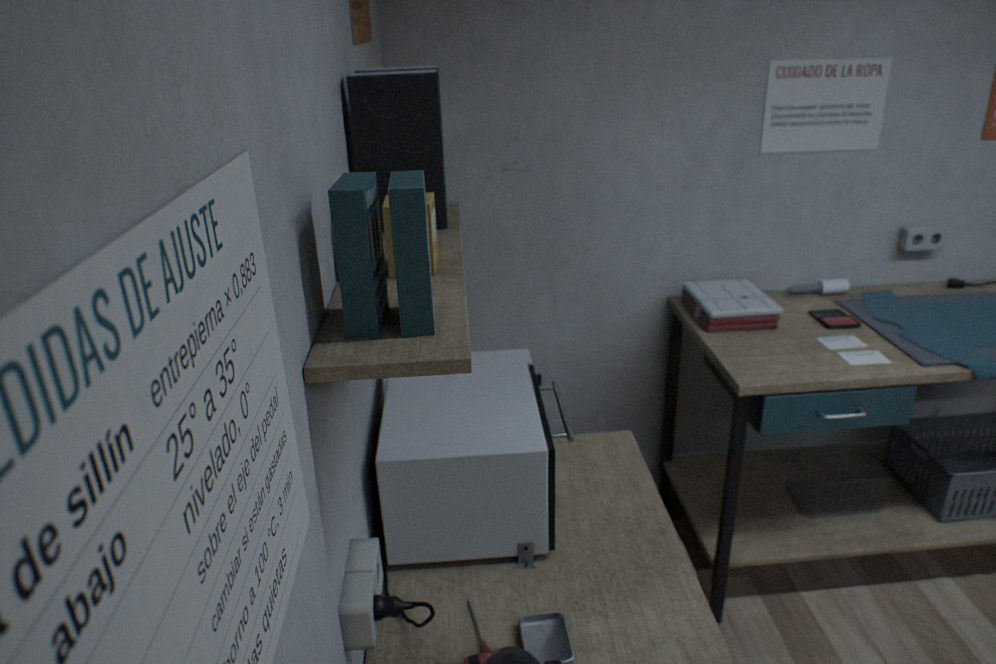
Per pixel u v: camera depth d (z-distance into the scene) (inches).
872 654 86.61
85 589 13.91
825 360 82.16
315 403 37.59
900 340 85.68
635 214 97.35
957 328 88.11
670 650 47.37
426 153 54.12
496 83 89.32
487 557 55.14
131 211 17.32
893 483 103.88
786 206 98.41
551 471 52.57
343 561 42.83
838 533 94.43
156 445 17.62
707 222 98.52
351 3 60.09
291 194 34.71
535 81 89.56
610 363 106.14
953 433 115.92
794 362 81.96
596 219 97.24
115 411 15.63
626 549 56.58
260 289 27.79
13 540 11.78
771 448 114.36
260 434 26.66
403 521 53.22
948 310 93.39
